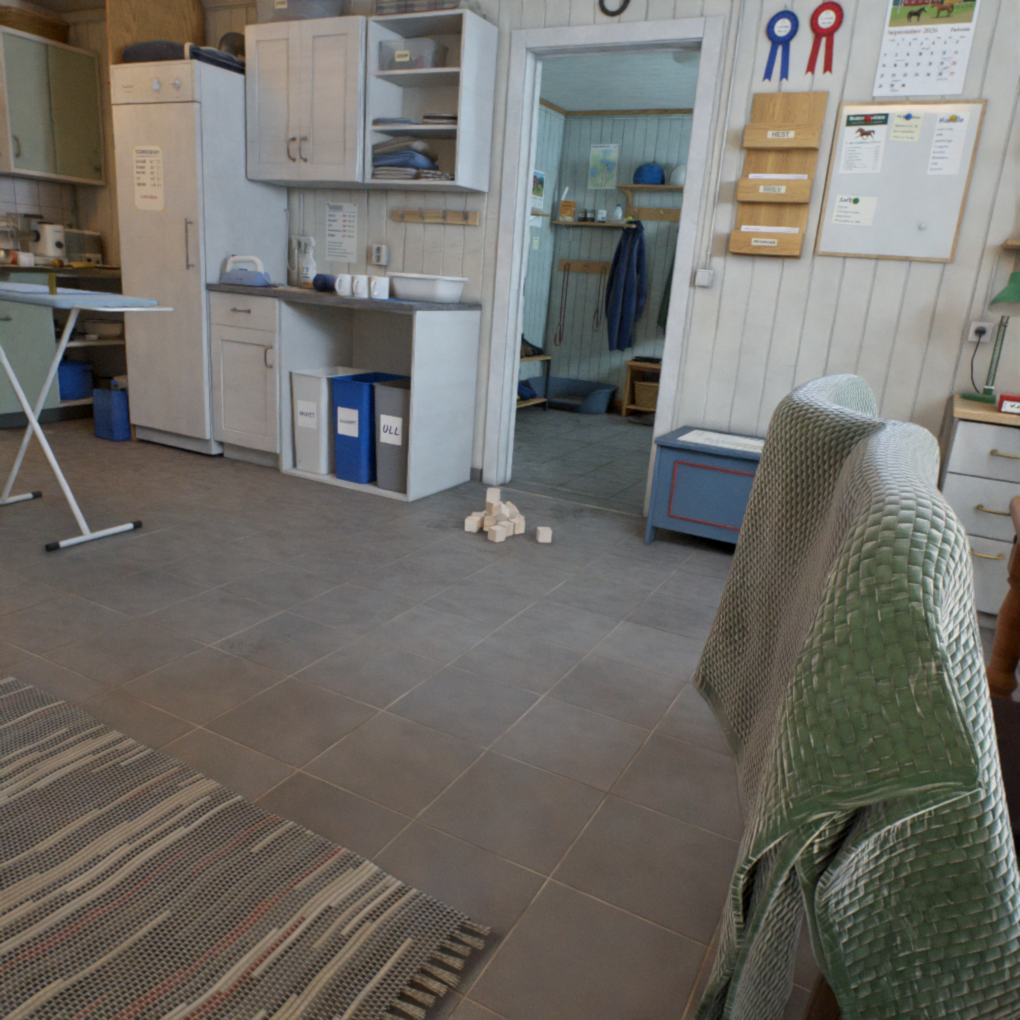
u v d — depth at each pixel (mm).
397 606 2615
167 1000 1178
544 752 1876
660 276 6593
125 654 2175
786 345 3378
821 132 3133
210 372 4169
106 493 3556
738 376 3497
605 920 1396
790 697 479
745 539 1051
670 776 1821
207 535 3130
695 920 1412
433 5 3470
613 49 3501
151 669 2108
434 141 3909
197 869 1432
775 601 951
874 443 683
